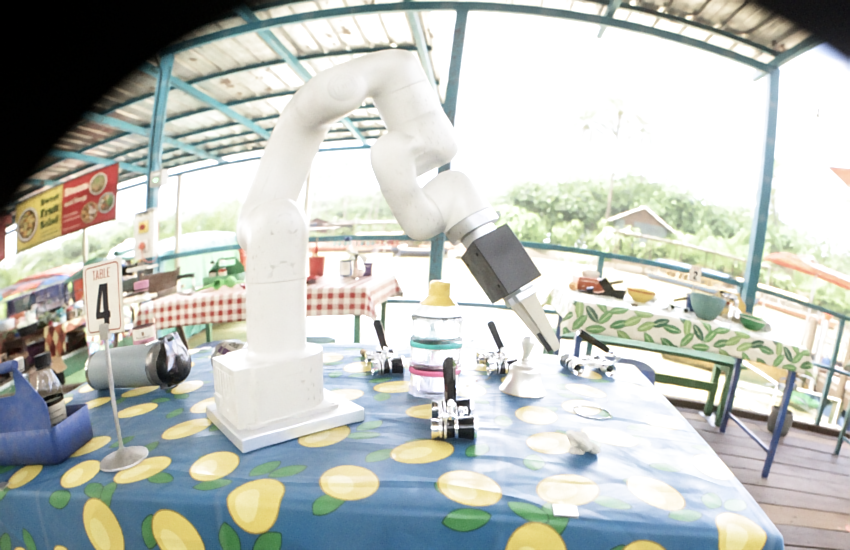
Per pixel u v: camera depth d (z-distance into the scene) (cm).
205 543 51.2
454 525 50.9
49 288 701.4
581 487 56.8
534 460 61.6
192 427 64.2
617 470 61.7
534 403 79.8
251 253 51.9
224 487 50.6
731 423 336.4
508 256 64.1
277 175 55.8
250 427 59.0
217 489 50.2
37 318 438.7
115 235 3836.1
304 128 52.0
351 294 207.1
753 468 271.4
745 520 54.7
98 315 44.5
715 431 315.7
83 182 366.0
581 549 52.3
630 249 4000.6
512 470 58.8
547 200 4022.2
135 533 50.3
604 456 64.9
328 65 293.9
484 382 87.1
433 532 51.2
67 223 391.1
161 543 51.1
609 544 52.2
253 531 50.6
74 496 47.8
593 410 79.9
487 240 62.8
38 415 48.6
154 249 263.0
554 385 89.5
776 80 206.9
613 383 95.6
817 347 622.3
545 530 51.3
